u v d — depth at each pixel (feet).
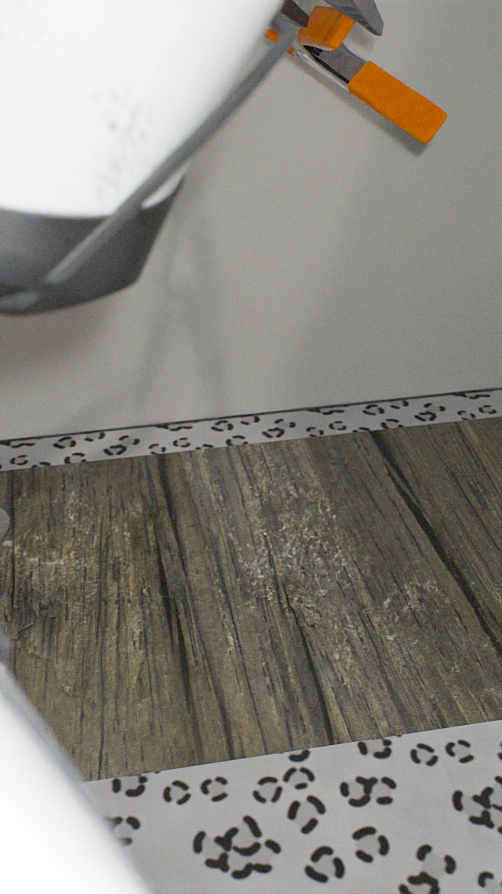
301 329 2.790
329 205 2.575
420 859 1.621
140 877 0.466
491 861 1.614
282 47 0.720
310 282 2.704
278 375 2.872
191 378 2.828
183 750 1.832
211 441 2.808
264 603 2.188
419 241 2.683
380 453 2.722
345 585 2.234
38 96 0.629
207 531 2.429
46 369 2.730
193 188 2.484
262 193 2.523
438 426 2.841
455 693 1.937
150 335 2.720
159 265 2.597
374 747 1.828
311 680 1.979
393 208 2.611
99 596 2.225
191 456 2.737
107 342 2.711
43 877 0.297
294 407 2.952
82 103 0.640
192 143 0.713
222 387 2.865
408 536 2.387
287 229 2.596
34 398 2.780
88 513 2.511
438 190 2.601
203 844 1.658
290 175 2.507
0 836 0.304
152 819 1.704
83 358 2.729
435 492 2.548
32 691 1.975
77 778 0.472
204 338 2.755
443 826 1.675
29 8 0.599
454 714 1.890
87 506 2.539
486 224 2.686
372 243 2.663
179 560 2.331
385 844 1.648
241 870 1.613
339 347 2.849
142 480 2.638
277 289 2.700
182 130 0.711
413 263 2.722
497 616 2.128
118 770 1.796
